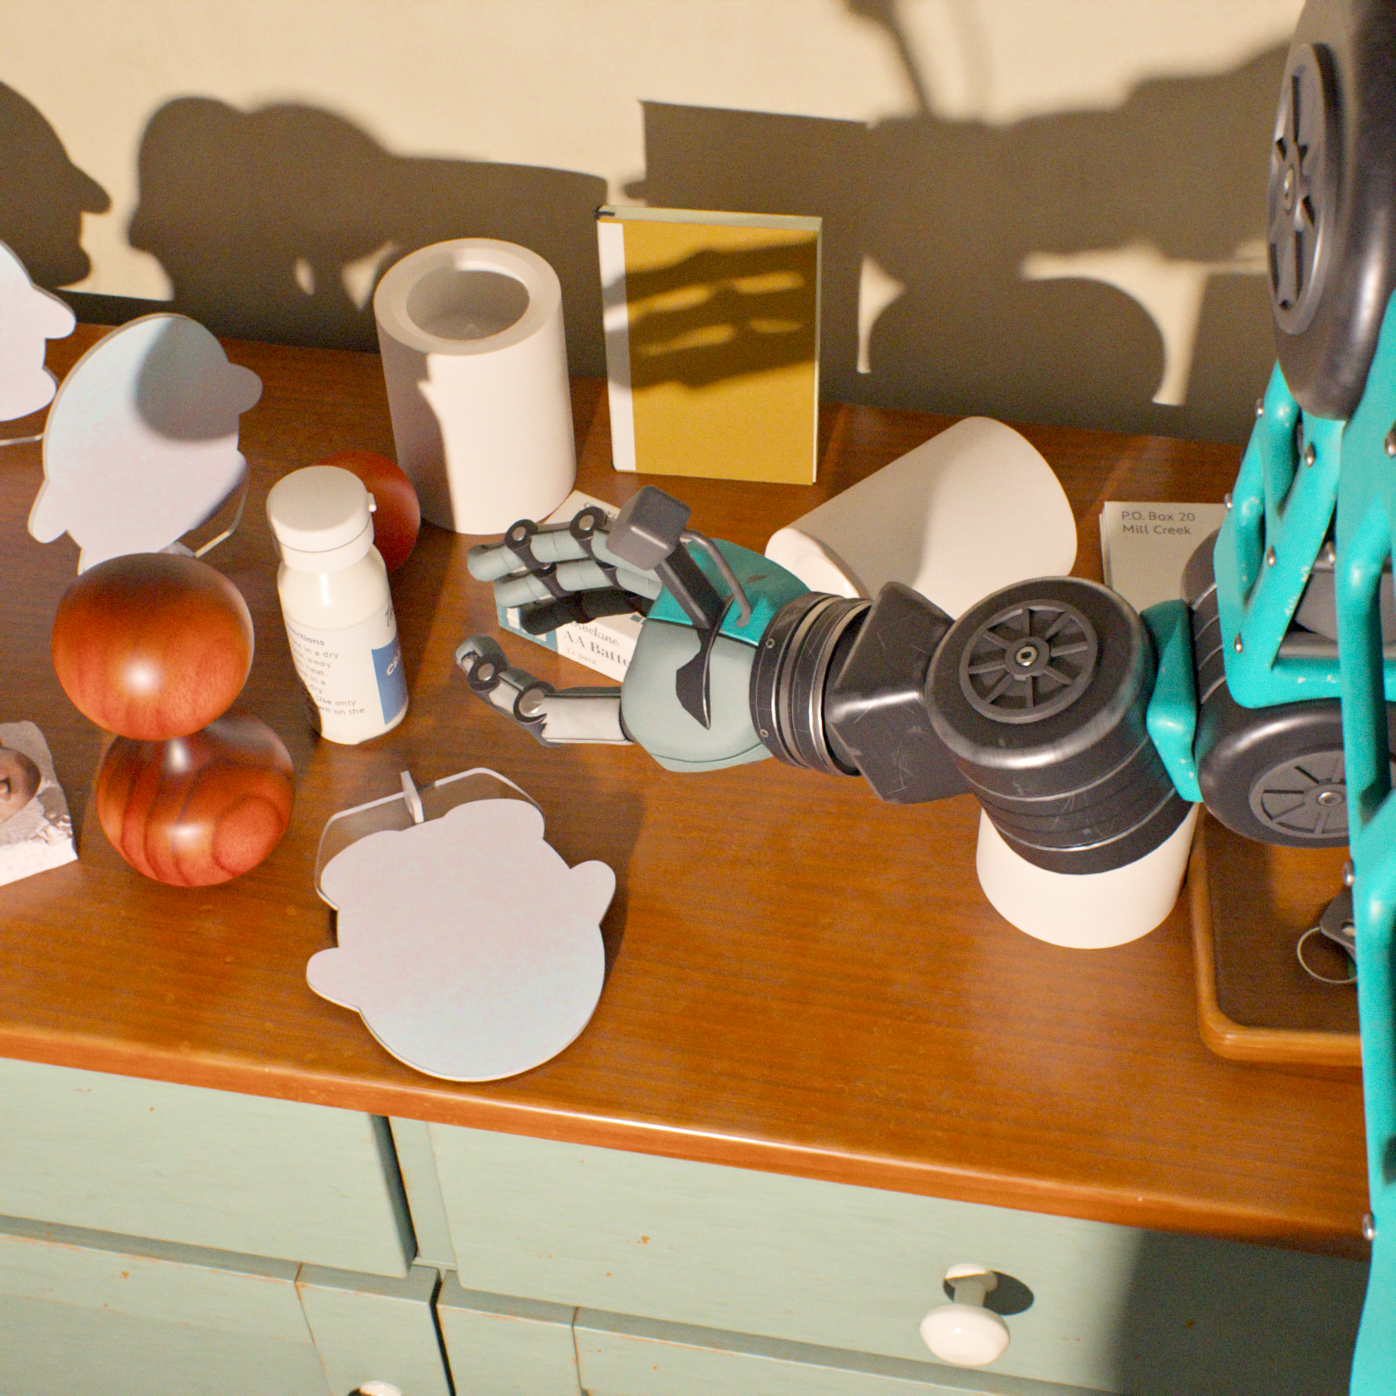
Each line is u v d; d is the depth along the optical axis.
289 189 1.093
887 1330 0.958
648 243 0.963
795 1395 1.005
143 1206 0.996
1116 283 1.047
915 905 0.897
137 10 1.033
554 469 1.029
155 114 1.074
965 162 1.014
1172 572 0.998
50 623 1.005
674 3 0.981
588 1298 0.985
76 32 1.048
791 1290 0.947
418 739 0.958
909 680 0.731
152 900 0.906
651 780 0.941
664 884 0.906
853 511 0.929
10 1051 0.879
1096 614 0.710
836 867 0.910
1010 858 0.866
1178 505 1.025
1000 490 0.939
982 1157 0.824
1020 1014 0.863
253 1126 0.926
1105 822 0.717
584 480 1.058
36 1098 0.941
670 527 0.737
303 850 0.921
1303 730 0.662
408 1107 0.856
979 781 0.714
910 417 1.081
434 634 0.997
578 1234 0.944
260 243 1.120
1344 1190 0.813
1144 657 0.697
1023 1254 0.891
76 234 1.137
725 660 0.775
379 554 0.911
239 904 0.904
